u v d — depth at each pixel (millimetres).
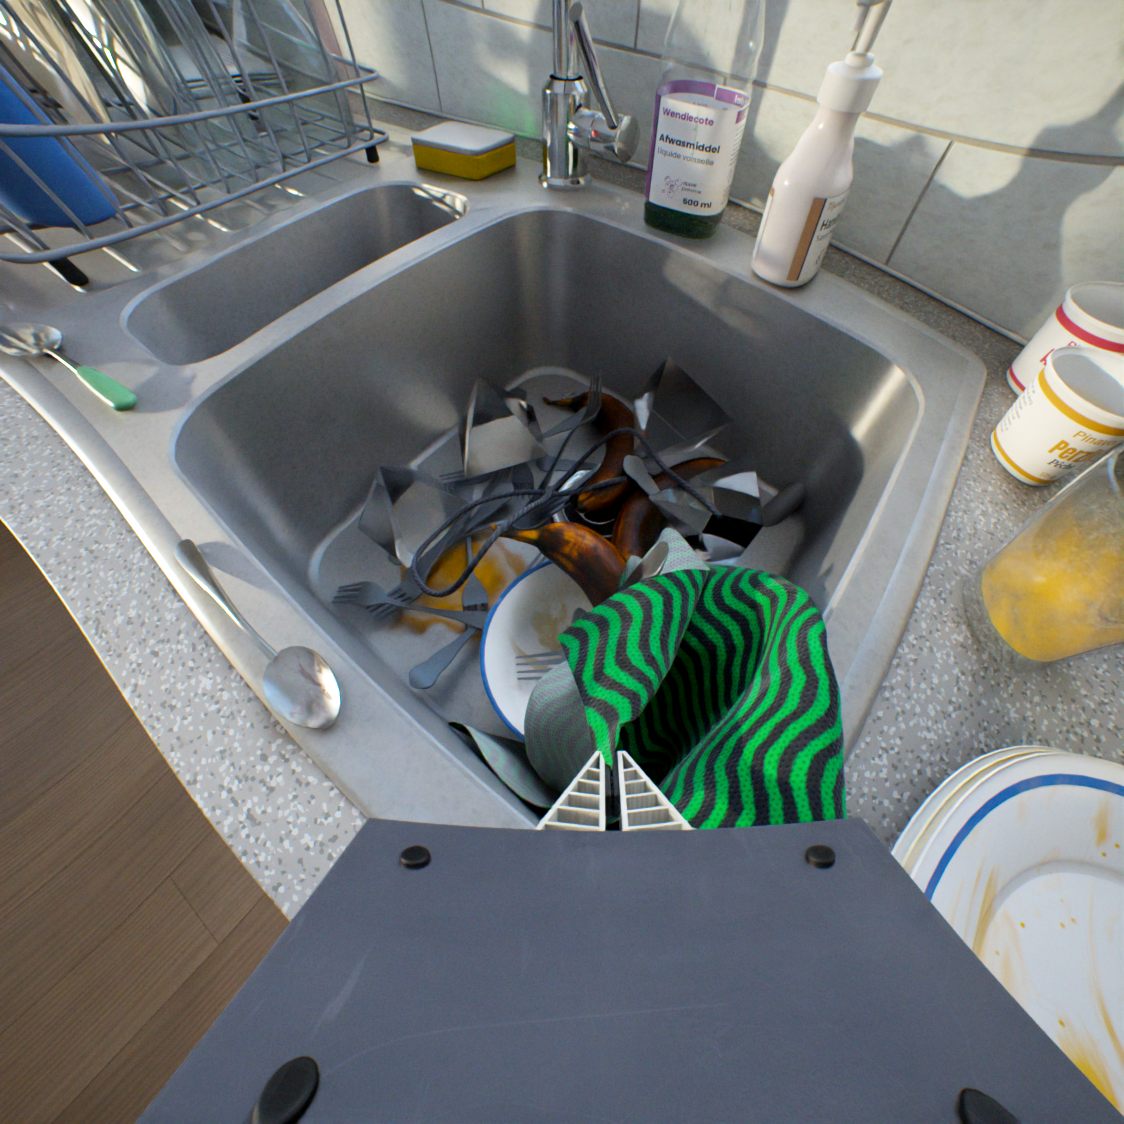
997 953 141
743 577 277
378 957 68
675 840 101
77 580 215
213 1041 53
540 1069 51
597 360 514
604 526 455
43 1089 749
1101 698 207
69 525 230
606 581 333
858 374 348
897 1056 51
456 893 84
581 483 470
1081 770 160
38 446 257
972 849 148
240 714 191
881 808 183
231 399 295
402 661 391
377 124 518
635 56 380
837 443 399
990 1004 57
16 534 227
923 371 315
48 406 268
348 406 382
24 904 853
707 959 68
